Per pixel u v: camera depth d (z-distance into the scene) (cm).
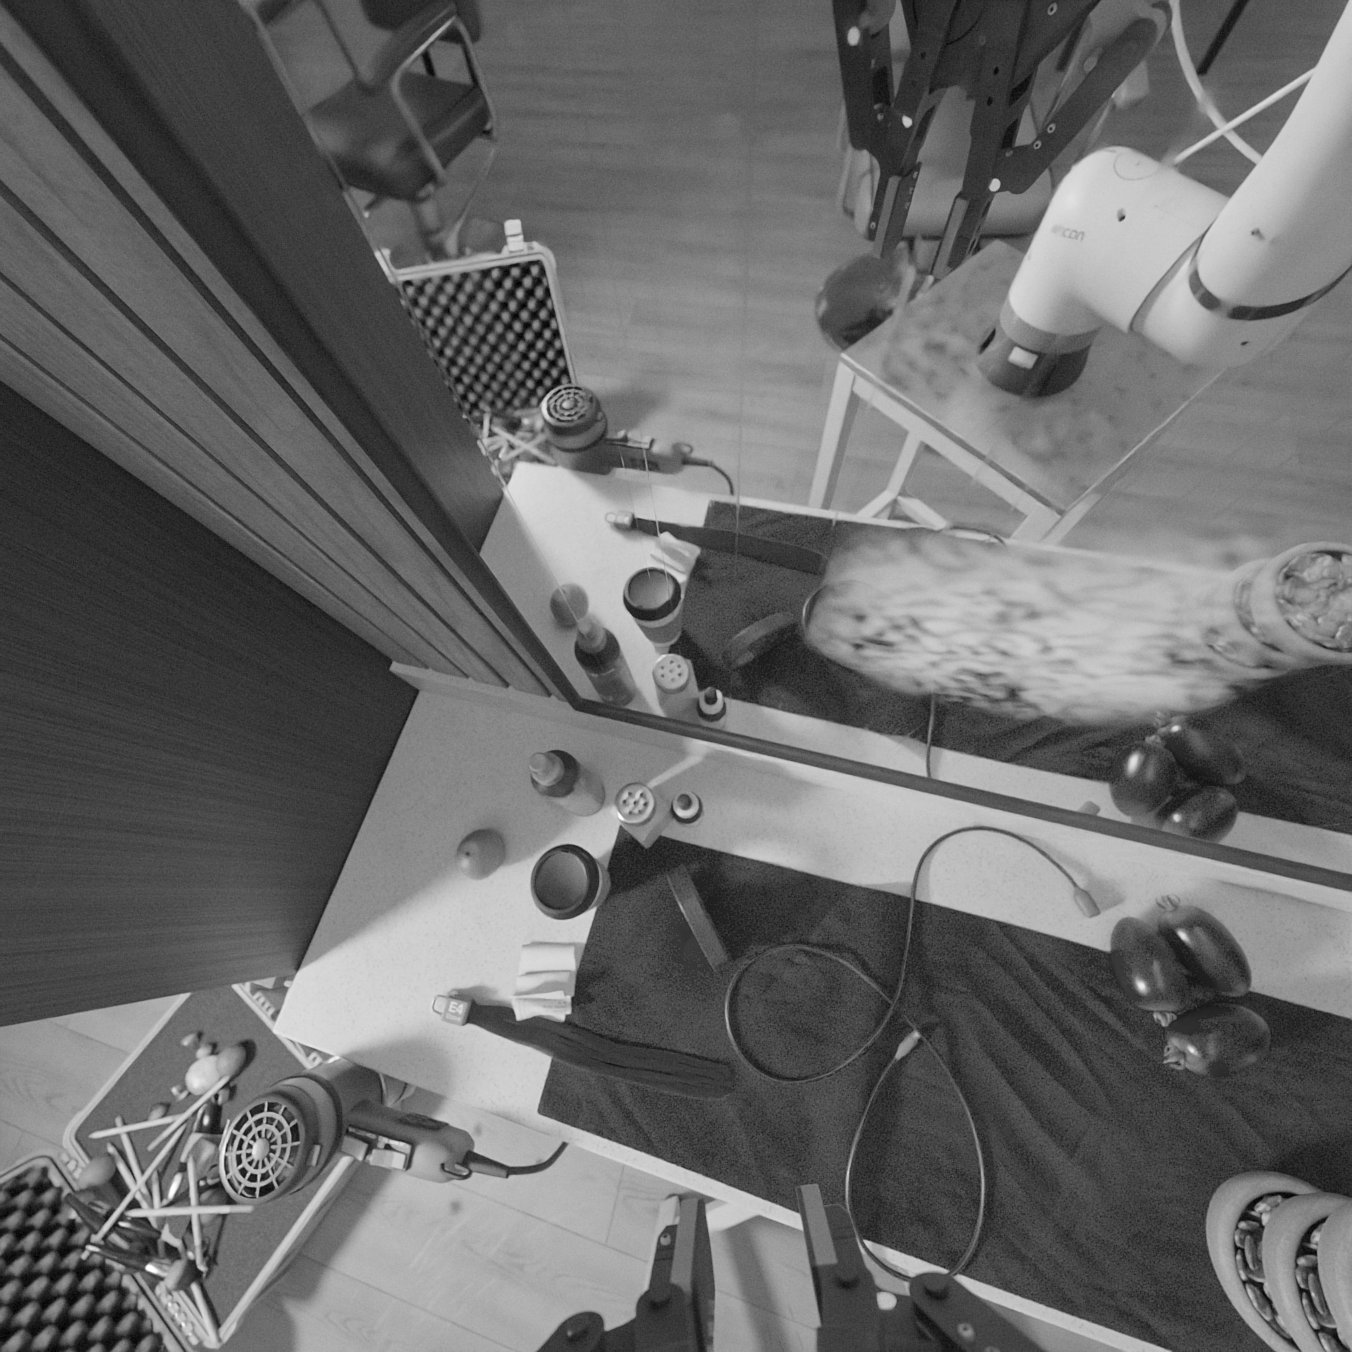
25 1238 100.5
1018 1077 52.0
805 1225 15.2
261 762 51.1
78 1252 101.7
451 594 41.2
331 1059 62.1
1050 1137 50.3
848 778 56.6
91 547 35.5
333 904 63.1
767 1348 105.1
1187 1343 44.9
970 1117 50.9
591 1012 56.9
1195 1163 48.8
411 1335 110.1
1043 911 56.8
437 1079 56.1
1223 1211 44.4
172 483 35.9
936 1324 11.6
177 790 44.1
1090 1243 47.5
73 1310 96.7
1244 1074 50.7
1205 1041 48.1
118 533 36.8
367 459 27.5
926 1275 12.6
